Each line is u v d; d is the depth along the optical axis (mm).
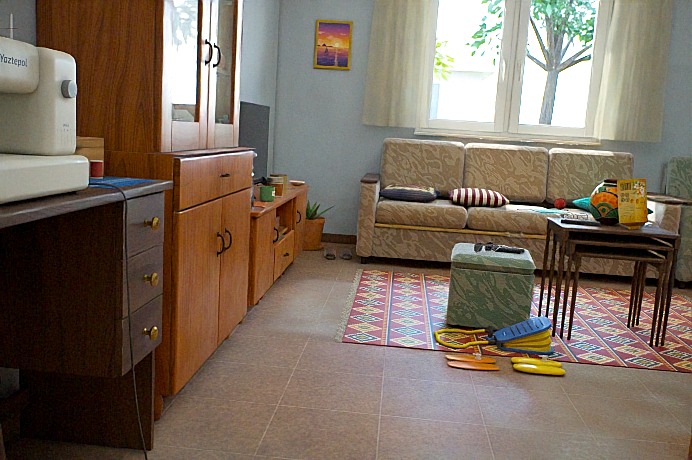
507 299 2955
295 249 3938
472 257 2968
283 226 3832
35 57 1136
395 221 4316
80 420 1761
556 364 2580
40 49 1152
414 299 3528
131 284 1493
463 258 2973
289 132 5071
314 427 1954
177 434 1857
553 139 4967
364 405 2133
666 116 4795
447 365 2554
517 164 4770
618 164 4709
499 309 2968
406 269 4325
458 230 4284
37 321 1477
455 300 3003
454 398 2236
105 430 1759
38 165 1101
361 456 1797
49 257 1451
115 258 1441
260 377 2316
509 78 4930
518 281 2934
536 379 2463
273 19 4748
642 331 3181
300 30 4947
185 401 2079
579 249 3002
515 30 4874
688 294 4095
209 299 2157
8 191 1020
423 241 4325
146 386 1728
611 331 3148
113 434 1758
